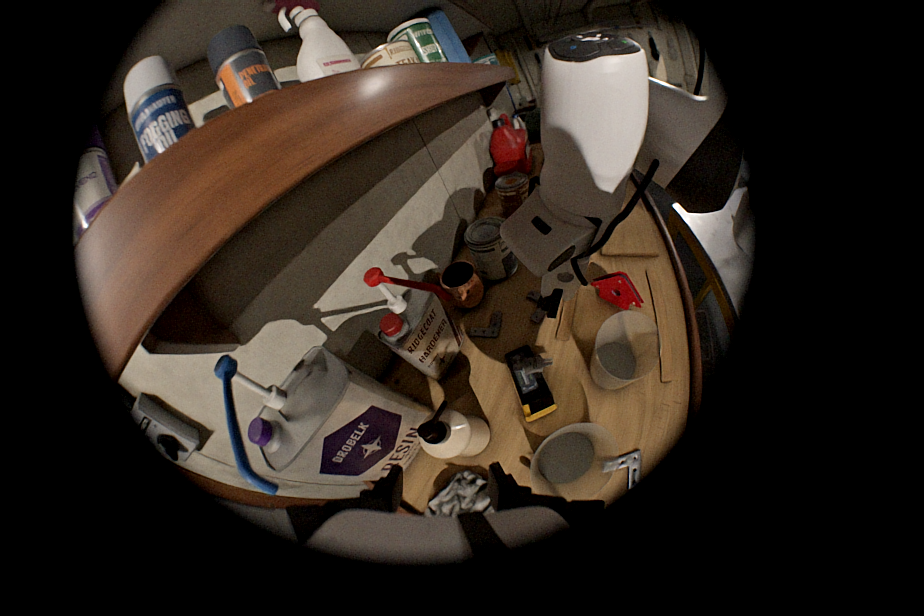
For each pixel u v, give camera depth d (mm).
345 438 147
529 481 118
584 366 223
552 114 110
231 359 122
